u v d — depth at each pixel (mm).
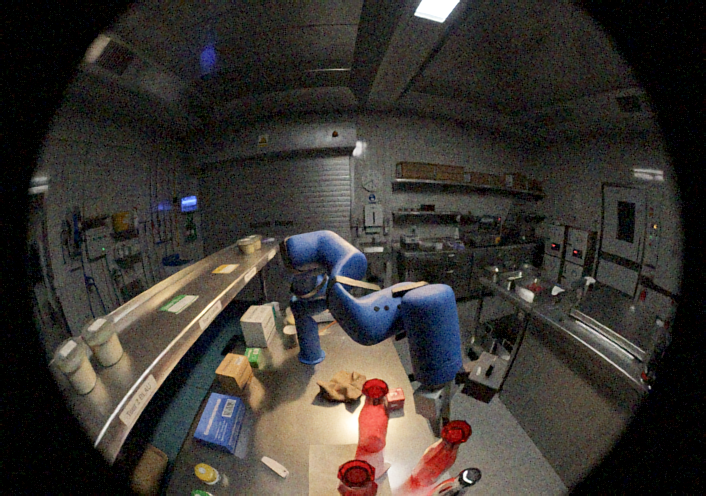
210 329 1084
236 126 2821
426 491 243
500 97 2285
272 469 312
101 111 697
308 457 387
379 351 929
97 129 753
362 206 3281
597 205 1917
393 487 278
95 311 945
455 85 2297
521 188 3175
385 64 1683
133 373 144
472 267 2893
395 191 3281
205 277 589
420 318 247
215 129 2775
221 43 1123
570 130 1956
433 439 429
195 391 582
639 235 939
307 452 406
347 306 304
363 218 3317
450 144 3214
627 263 1229
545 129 2407
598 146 1573
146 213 2115
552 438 463
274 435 453
